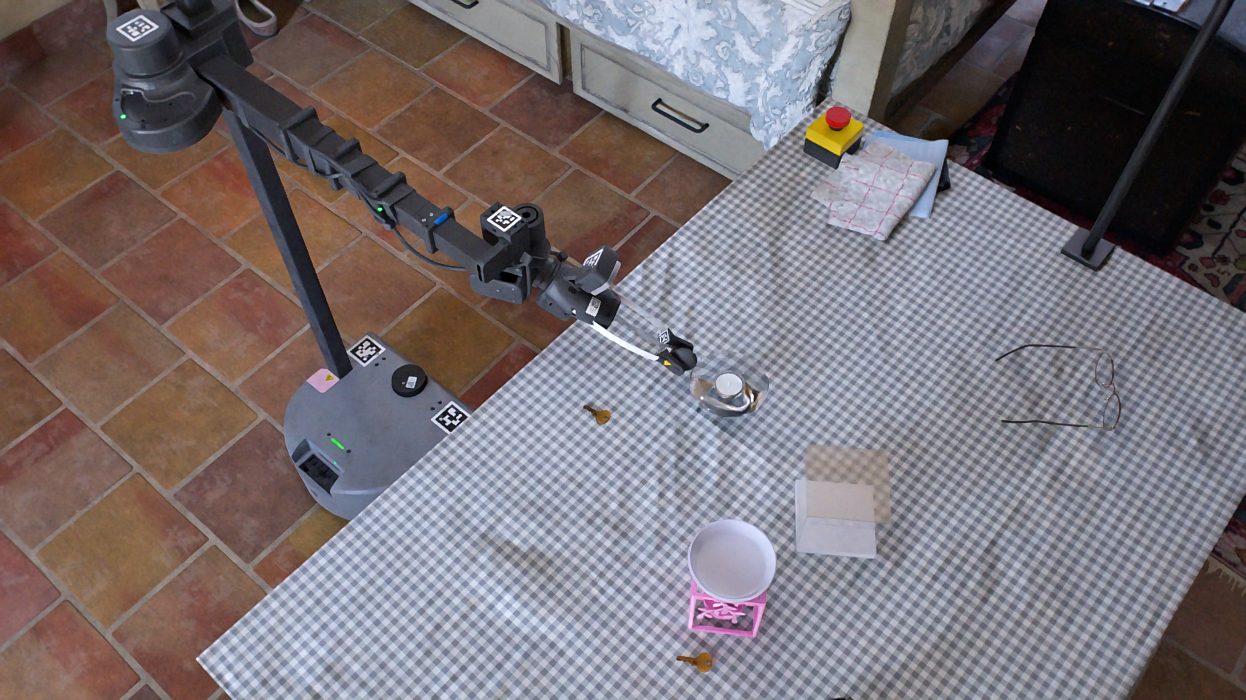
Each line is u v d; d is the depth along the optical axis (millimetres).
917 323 1507
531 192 2668
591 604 1259
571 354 1480
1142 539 1304
